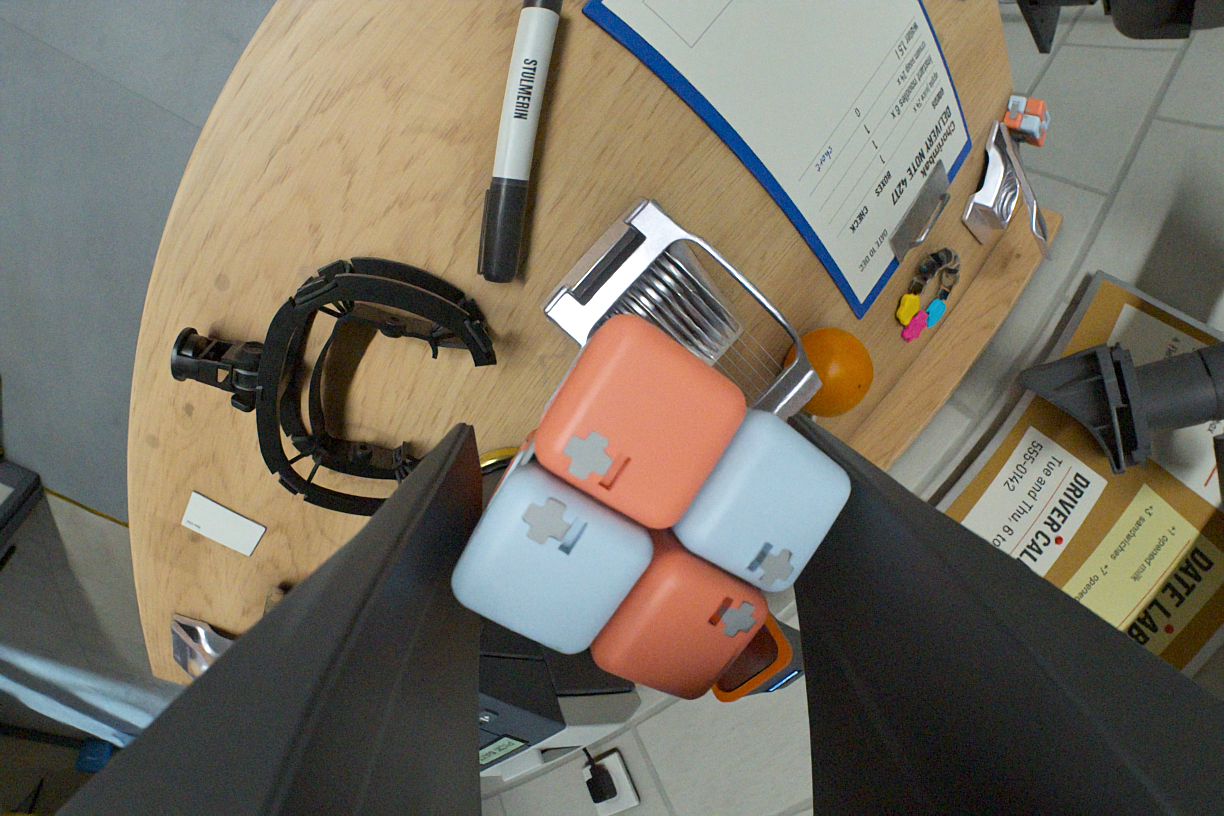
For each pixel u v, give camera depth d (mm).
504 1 117
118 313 607
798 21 149
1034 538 246
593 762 475
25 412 526
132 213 515
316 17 92
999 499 285
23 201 324
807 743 335
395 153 143
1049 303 295
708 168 198
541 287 208
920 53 174
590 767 488
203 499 187
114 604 1000
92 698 1198
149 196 521
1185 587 122
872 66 175
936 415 375
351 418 207
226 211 122
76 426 652
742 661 264
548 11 116
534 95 137
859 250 265
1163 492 158
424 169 152
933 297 346
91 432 690
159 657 239
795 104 182
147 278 615
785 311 280
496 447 258
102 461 748
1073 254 274
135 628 1115
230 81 91
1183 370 117
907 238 271
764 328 282
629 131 173
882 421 406
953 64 188
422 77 127
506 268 178
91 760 1276
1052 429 260
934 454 364
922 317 340
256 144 113
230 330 151
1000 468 293
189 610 228
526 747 302
